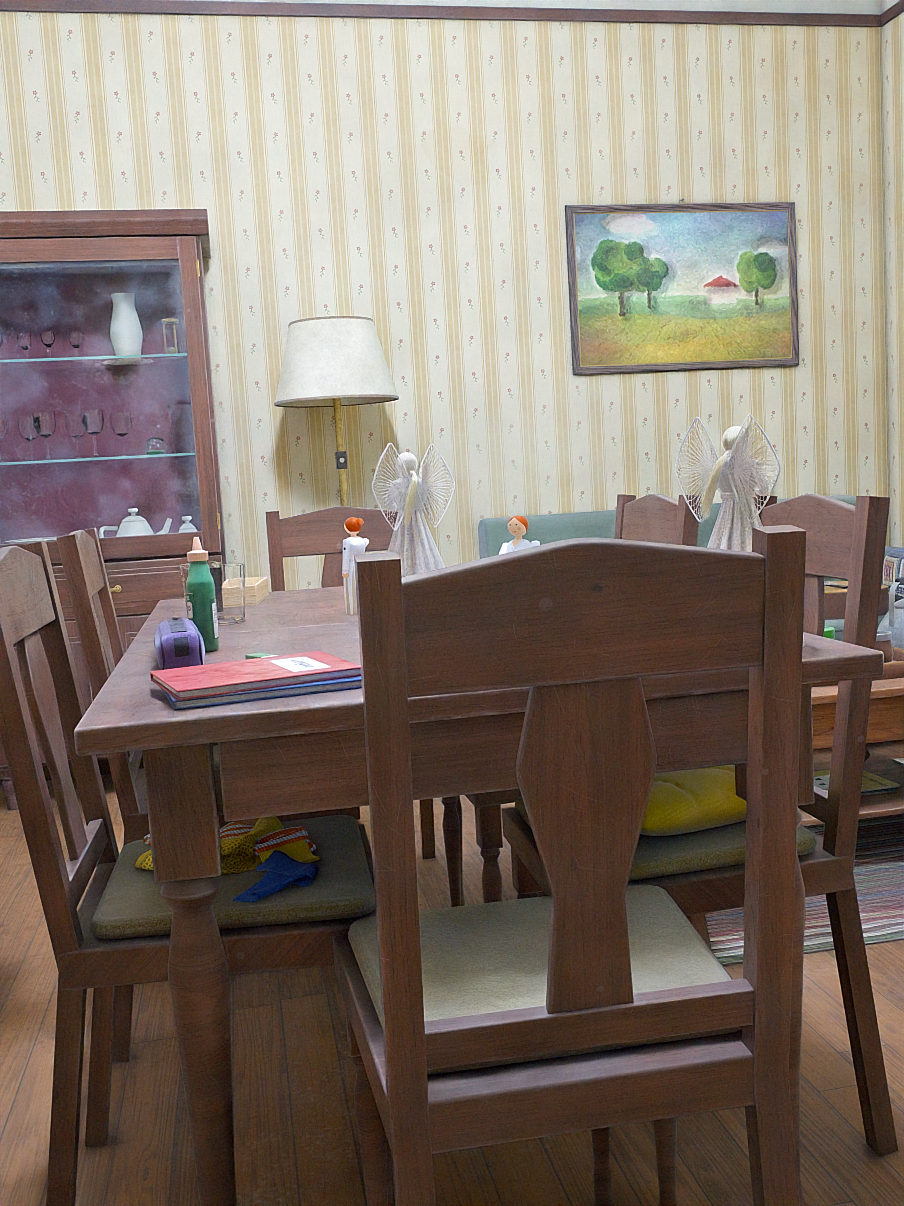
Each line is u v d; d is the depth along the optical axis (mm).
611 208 4299
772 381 4508
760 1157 1060
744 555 947
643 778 983
